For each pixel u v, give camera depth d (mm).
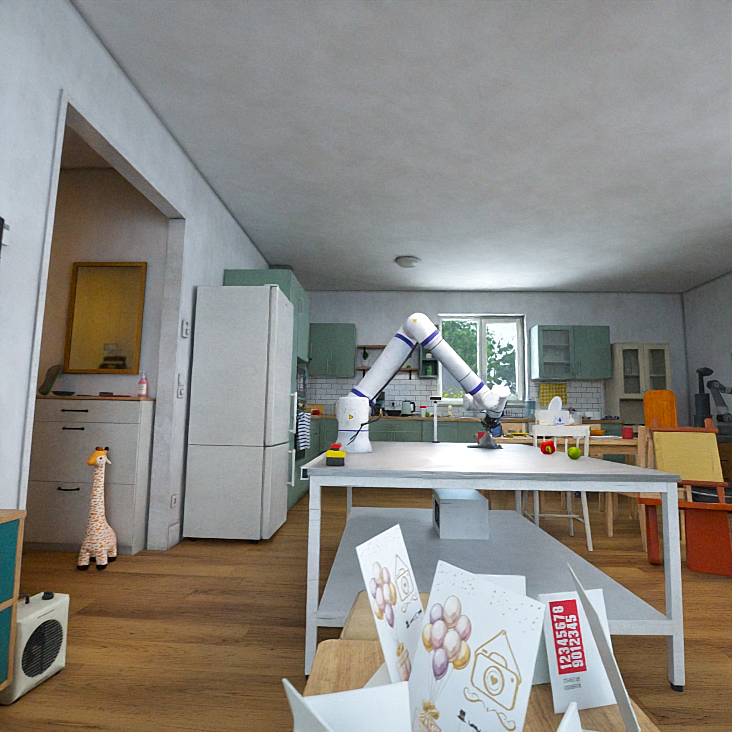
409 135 3007
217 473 3256
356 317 6714
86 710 1355
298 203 4012
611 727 691
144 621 1966
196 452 3281
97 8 2061
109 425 2959
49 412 2988
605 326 6188
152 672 1575
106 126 2326
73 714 1334
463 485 1605
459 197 3849
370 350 6648
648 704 1430
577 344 6178
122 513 2888
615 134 2937
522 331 6701
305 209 4128
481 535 2562
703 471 2948
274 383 3319
